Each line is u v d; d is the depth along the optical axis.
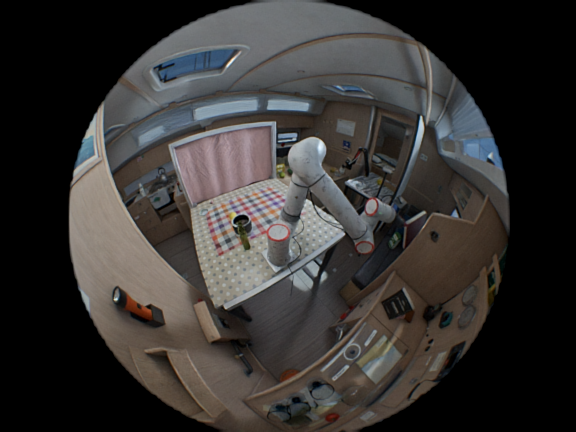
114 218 0.188
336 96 1.455
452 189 0.780
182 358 0.140
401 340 0.352
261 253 0.824
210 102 1.130
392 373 0.209
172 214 1.746
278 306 1.275
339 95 1.344
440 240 0.383
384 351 0.335
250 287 0.670
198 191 1.165
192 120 1.195
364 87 0.722
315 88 1.177
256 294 0.664
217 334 0.486
